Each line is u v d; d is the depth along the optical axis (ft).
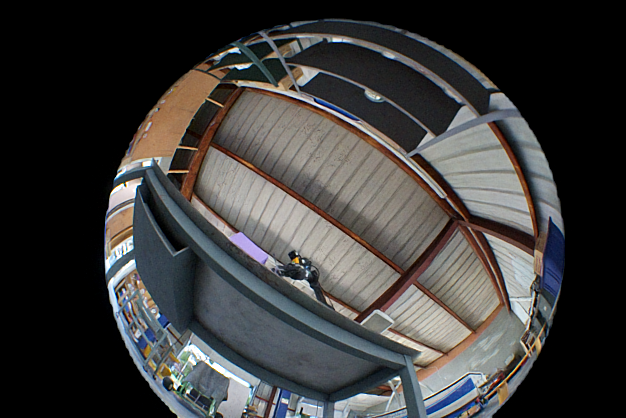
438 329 14.400
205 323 1.818
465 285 12.001
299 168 9.979
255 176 10.432
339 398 1.955
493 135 1.836
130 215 3.210
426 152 6.119
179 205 1.241
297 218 11.334
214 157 9.822
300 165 9.896
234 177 10.580
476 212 6.762
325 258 12.414
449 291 12.386
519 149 1.083
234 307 1.605
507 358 5.700
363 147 9.056
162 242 0.923
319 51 1.406
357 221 10.999
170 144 4.391
